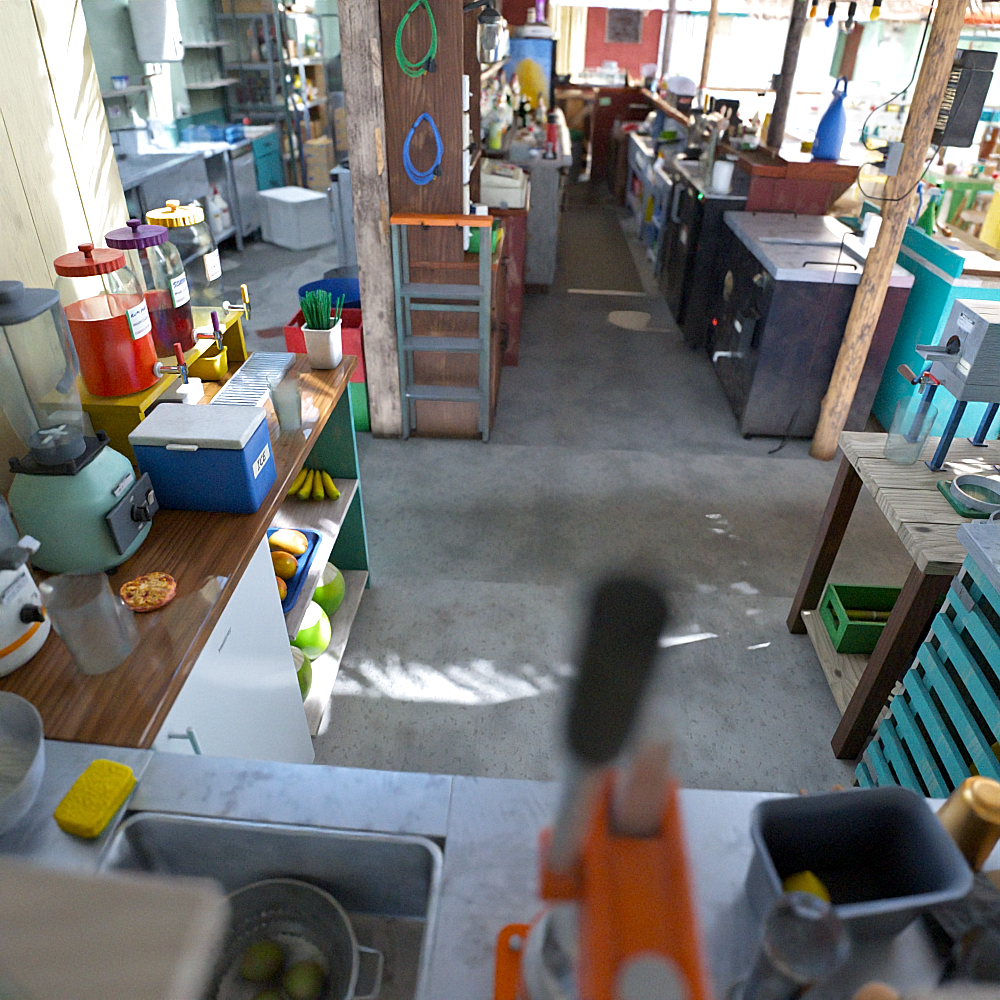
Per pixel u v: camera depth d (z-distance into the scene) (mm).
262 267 5814
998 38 3717
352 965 850
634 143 7156
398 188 2837
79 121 1654
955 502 1729
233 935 905
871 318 2978
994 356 1699
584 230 6985
